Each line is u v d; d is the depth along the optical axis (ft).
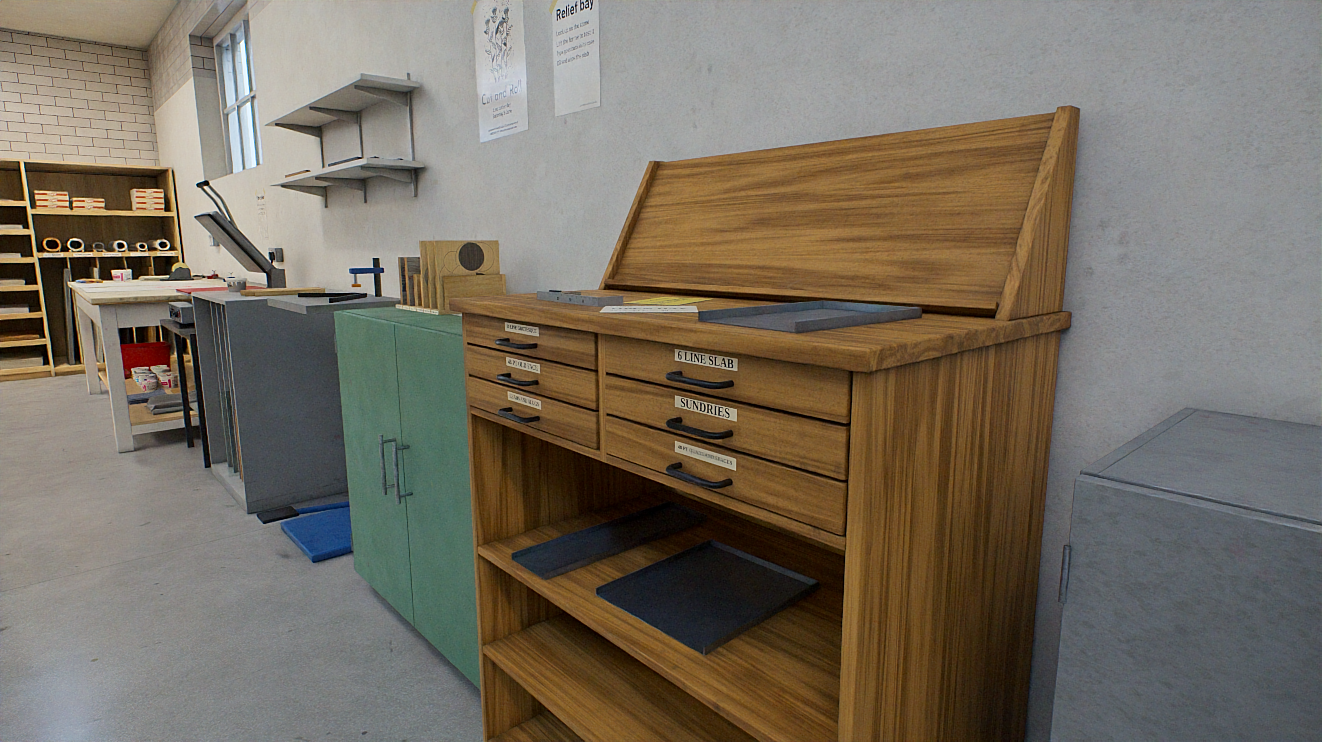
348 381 7.128
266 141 13.675
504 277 7.132
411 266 7.210
